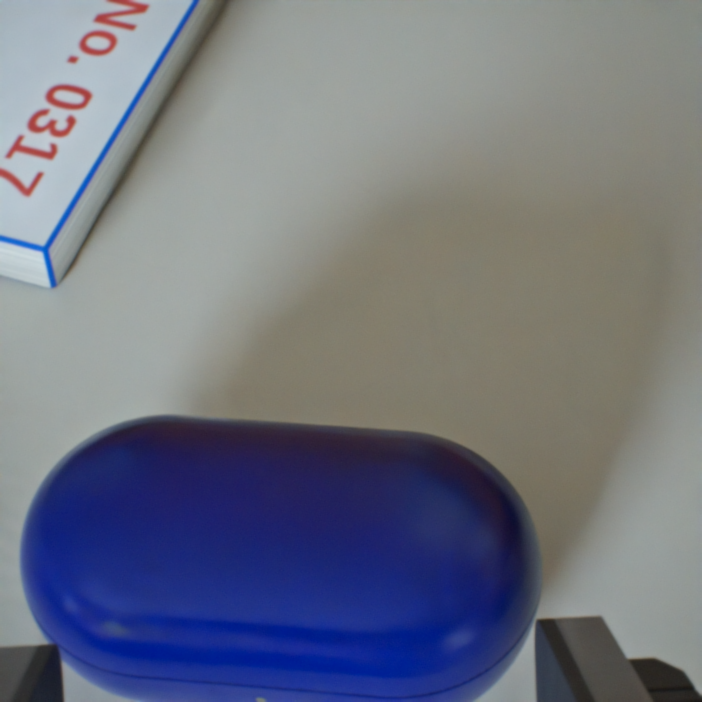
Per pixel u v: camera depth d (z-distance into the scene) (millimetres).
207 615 234
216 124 322
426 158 316
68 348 293
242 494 242
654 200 308
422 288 298
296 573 235
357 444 248
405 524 238
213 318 295
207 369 289
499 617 236
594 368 287
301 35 336
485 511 241
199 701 244
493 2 339
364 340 292
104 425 283
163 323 295
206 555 237
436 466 245
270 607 234
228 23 338
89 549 239
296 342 292
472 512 240
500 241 304
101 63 318
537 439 279
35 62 319
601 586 263
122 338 293
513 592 237
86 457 248
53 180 301
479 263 301
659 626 259
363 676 234
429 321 294
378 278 299
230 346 292
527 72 328
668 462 276
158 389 287
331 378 287
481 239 304
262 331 293
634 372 286
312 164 316
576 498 272
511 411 282
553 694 183
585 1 339
